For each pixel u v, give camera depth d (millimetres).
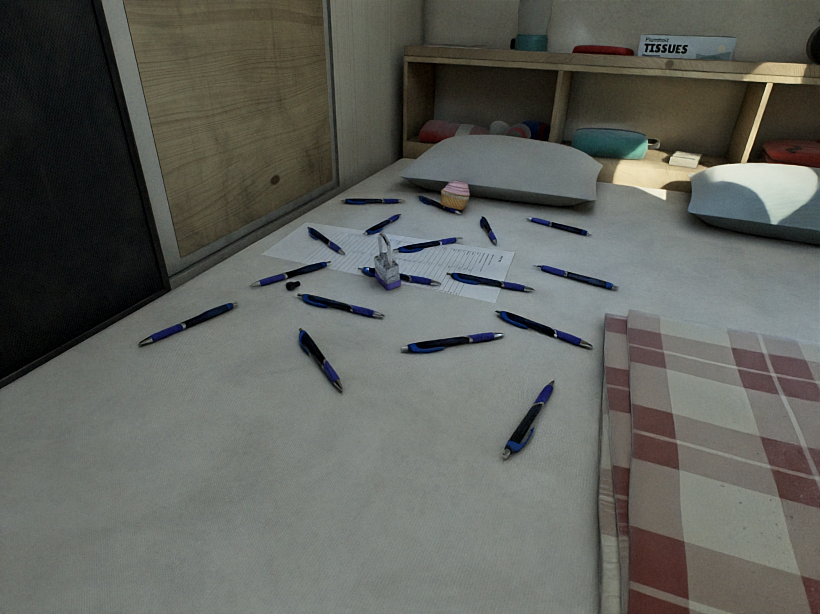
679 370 595
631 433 512
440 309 753
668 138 1487
